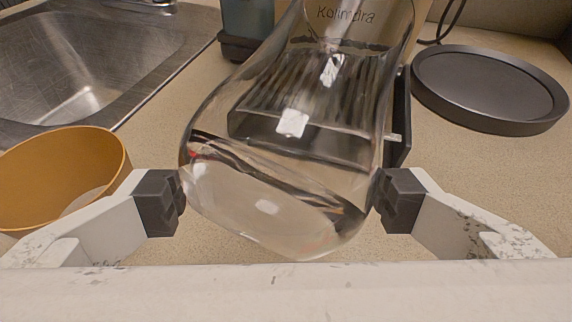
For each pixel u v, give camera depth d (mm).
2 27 433
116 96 560
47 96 509
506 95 320
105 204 72
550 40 467
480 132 297
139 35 469
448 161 266
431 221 81
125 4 479
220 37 354
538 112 299
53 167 202
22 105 475
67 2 508
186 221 214
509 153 277
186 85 342
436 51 388
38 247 58
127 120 293
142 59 504
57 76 521
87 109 530
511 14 462
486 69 360
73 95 548
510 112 297
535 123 278
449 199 77
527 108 303
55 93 520
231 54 368
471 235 71
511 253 59
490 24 481
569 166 267
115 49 507
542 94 324
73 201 223
